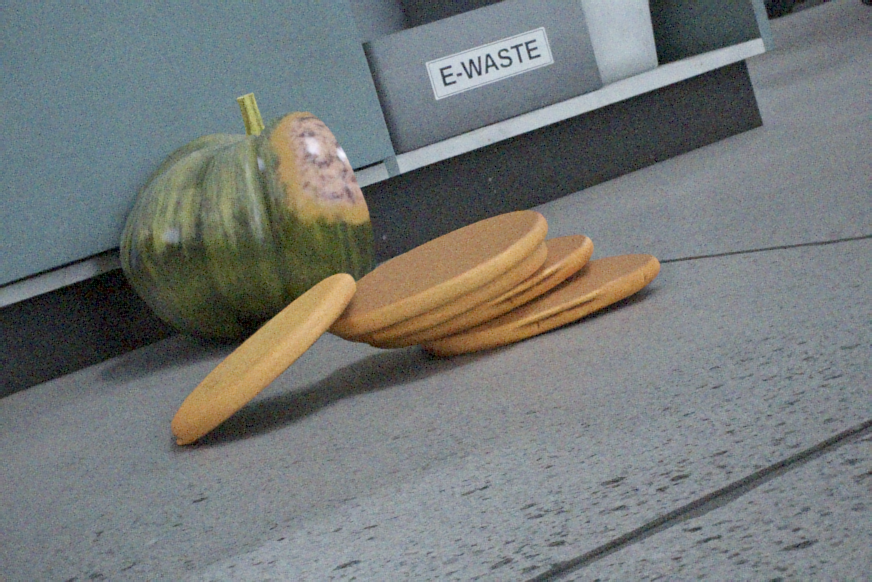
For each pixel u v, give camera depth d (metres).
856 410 0.913
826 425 0.902
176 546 1.072
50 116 2.120
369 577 0.877
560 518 0.879
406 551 0.904
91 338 2.198
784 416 0.944
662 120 2.598
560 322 1.420
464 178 2.445
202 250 1.886
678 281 1.483
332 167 1.876
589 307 1.424
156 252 1.892
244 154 1.906
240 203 1.880
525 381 1.253
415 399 1.312
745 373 1.071
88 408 1.809
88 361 2.194
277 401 1.493
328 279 1.457
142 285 1.949
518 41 2.510
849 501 0.770
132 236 1.957
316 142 1.886
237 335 1.963
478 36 2.482
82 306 2.195
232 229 1.878
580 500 0.900
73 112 2.133
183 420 1.396
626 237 1.864
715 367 1.113
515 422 1.129
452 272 1.400
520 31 2.513
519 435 1.089
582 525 0.855
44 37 2.122
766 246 1.526
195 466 1.312
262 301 1.900
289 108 2.259
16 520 1.316
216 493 1.192
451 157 2.438
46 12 2.125
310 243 1.867
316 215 1.863
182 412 1.431
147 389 1.816
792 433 0.906
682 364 1.151
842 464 0.827
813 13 6.561
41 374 2.167
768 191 1.887
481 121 2.479
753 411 0.974
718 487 0.850
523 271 1.448
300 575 0.920
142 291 1.966
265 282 1.883
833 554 0.709
